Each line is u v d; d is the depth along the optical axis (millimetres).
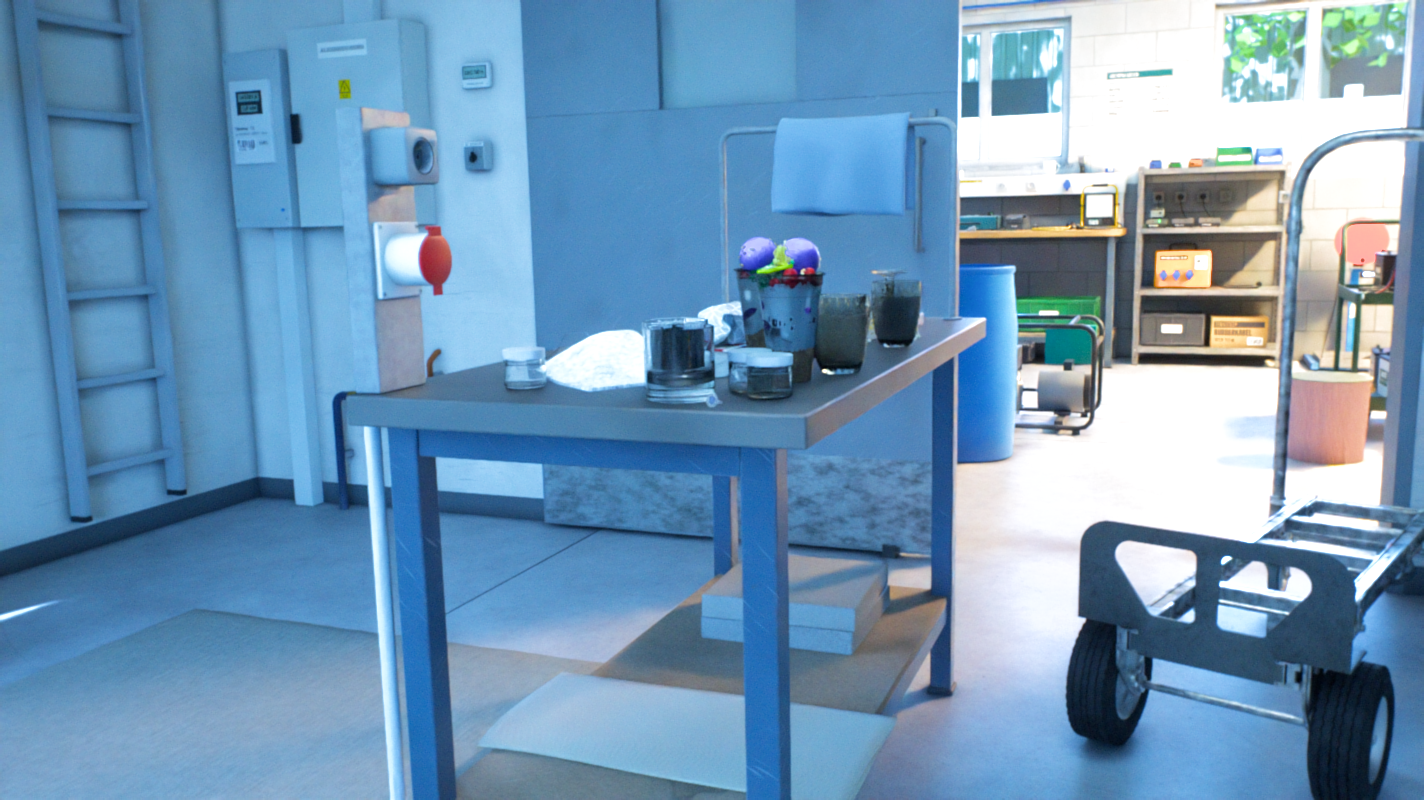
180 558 3639
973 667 2623
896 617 2323
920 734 2290
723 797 1614
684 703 1904
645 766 1696
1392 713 1998
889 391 1622
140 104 3802
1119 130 7940
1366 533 2698
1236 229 7356
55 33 3580
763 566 1352
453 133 3893
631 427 1343
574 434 1372
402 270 1466
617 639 2849
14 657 2816
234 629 2940
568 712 1880
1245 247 7766
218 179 4207
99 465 3722
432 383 1584
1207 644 1981
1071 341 5692
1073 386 5469
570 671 2615
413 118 3836
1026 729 2302
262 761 2206
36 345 3562
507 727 1829
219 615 3052
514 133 3809
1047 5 7985
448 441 1495
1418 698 2407
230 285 4279
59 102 3602
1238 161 7333
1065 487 4324
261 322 4323
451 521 4023
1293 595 2243
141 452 3939
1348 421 4581
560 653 2764
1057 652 2702
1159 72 7789
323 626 2973
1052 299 8111
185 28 4042
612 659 2133
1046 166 8003
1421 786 2042
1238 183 7722
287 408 4342
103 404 3792
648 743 1765
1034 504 4082
